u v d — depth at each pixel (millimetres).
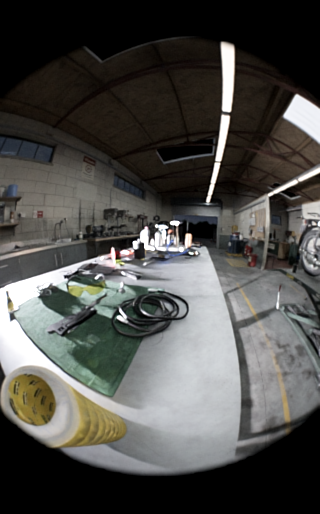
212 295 380
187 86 665
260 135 1451
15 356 62
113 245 3666
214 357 156
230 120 1424
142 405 76
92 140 1790
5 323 112
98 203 2840
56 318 214
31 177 1066
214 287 438
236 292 1977
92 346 169
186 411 64
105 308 295
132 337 208
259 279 2446
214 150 2921
